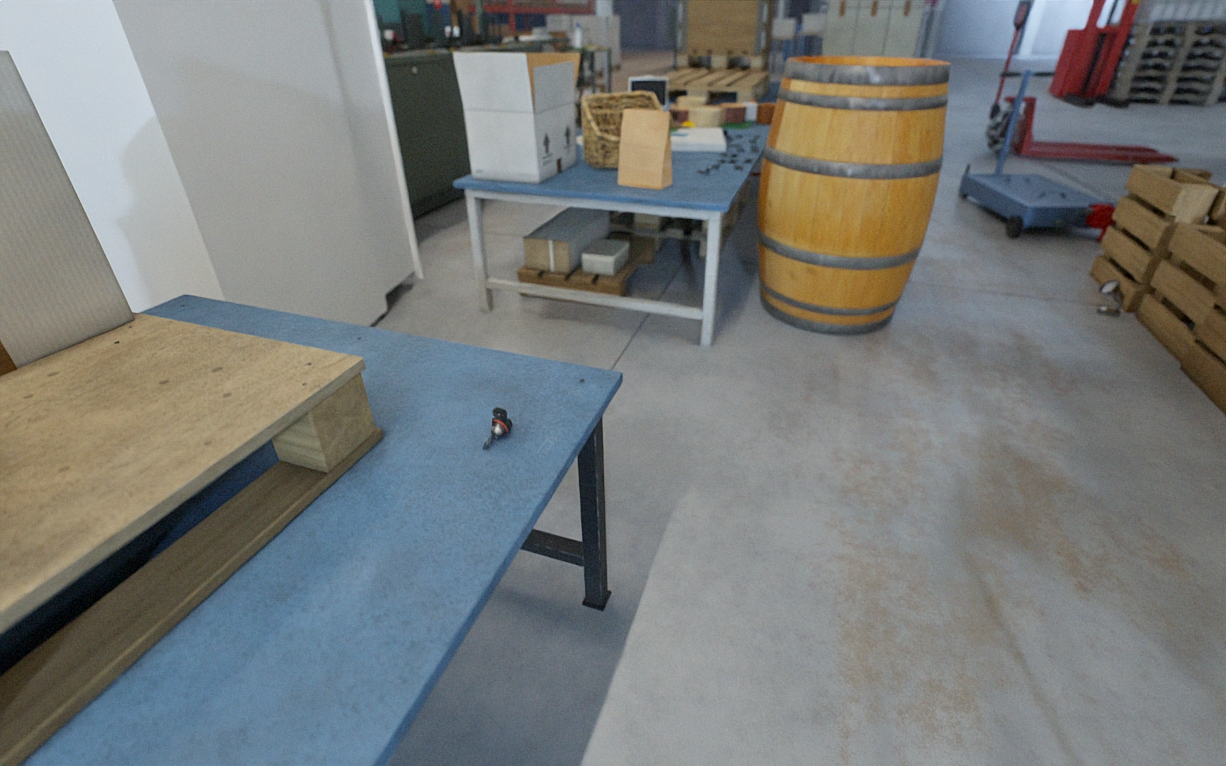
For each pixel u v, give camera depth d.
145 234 1.582
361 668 0.567
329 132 2.049
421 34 4.030
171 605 0.608
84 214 0.831
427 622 0.611
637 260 2.732
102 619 0.595
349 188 2.184
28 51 1.385
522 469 0.819
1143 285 2.466
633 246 2.897
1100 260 2.808
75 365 0.795
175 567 0.650
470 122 2.191
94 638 0.577
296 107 1.880
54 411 0.702
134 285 1.670
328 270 2.094
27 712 0.517
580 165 2.494
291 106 1.857
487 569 0.670
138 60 1.365
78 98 1.423
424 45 4.075
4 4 1.340
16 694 0.531
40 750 0.507
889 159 1.974
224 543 0.679
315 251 2.017
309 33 1.917
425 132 3.598
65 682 0.539
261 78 1.729
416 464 0.828
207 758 0.500
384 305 2.480
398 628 0.605
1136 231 2.538
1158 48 8.223
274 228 1.819
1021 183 3.775
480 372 1.042
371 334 1.168
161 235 1.577
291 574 0.664
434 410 0.941
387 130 2.452
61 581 0.504
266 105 1.754
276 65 1.784
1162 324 2.290
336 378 0.770
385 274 2.512
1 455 0.632
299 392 0.737
